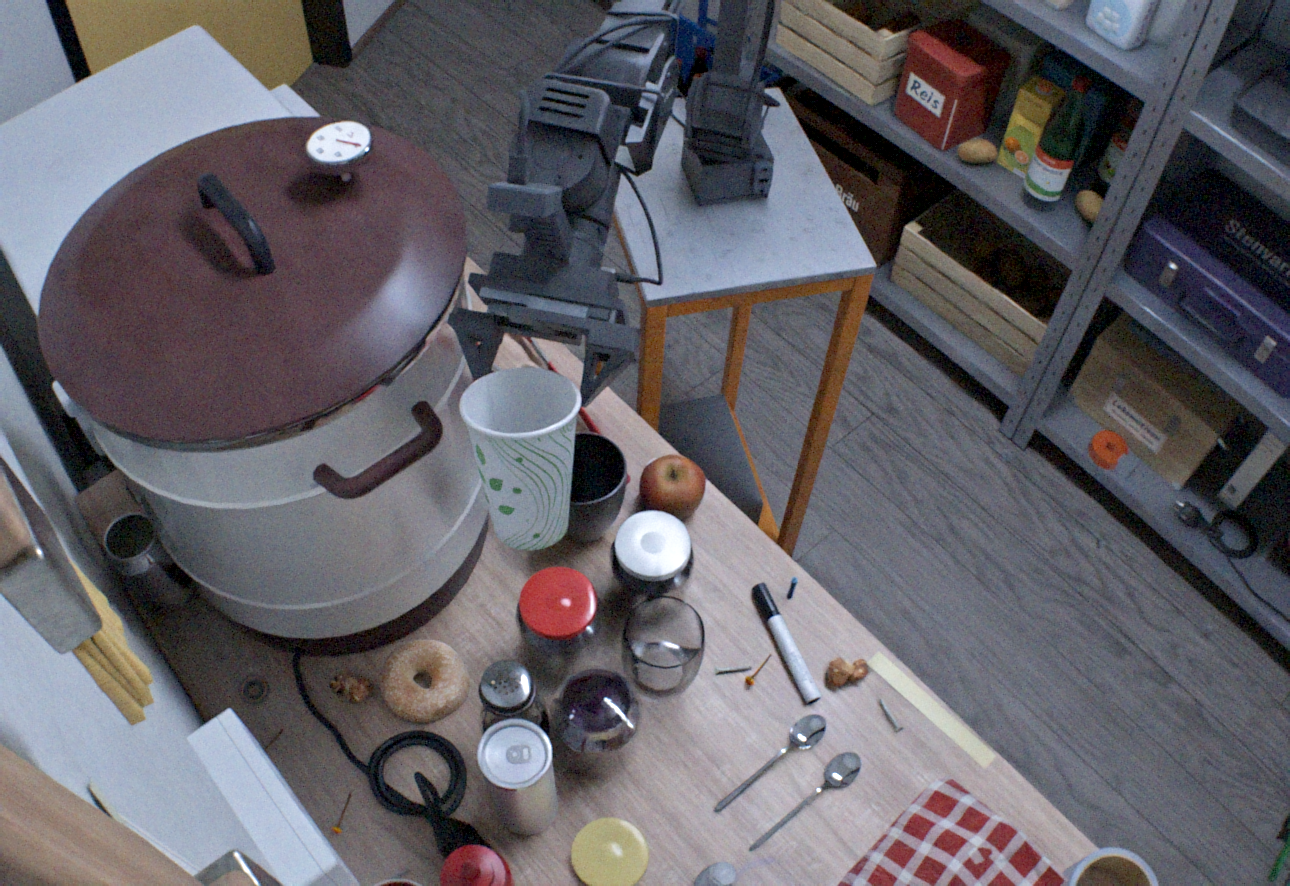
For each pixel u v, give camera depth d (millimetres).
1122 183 1676
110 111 1559
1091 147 1957
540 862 925
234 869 187
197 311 739
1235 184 1833
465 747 987
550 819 929
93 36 2063
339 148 788
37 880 78
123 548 1022
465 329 729
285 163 834
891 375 2370
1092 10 1581
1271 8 1601
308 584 893
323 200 807
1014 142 1930
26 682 343
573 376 1245
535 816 890
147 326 732
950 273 2212
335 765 970
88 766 355
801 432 2273
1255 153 1441
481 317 749
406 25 3137
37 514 229
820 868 926
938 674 1957
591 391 717
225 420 704
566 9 3195
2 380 1095
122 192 822
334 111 2880
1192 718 1899
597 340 698
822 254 1323
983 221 2432
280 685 1014
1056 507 2178
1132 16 1519
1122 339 2032
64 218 1412
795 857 932
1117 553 2115
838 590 2058
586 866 914
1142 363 1998
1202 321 1696
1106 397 2100
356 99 2912
